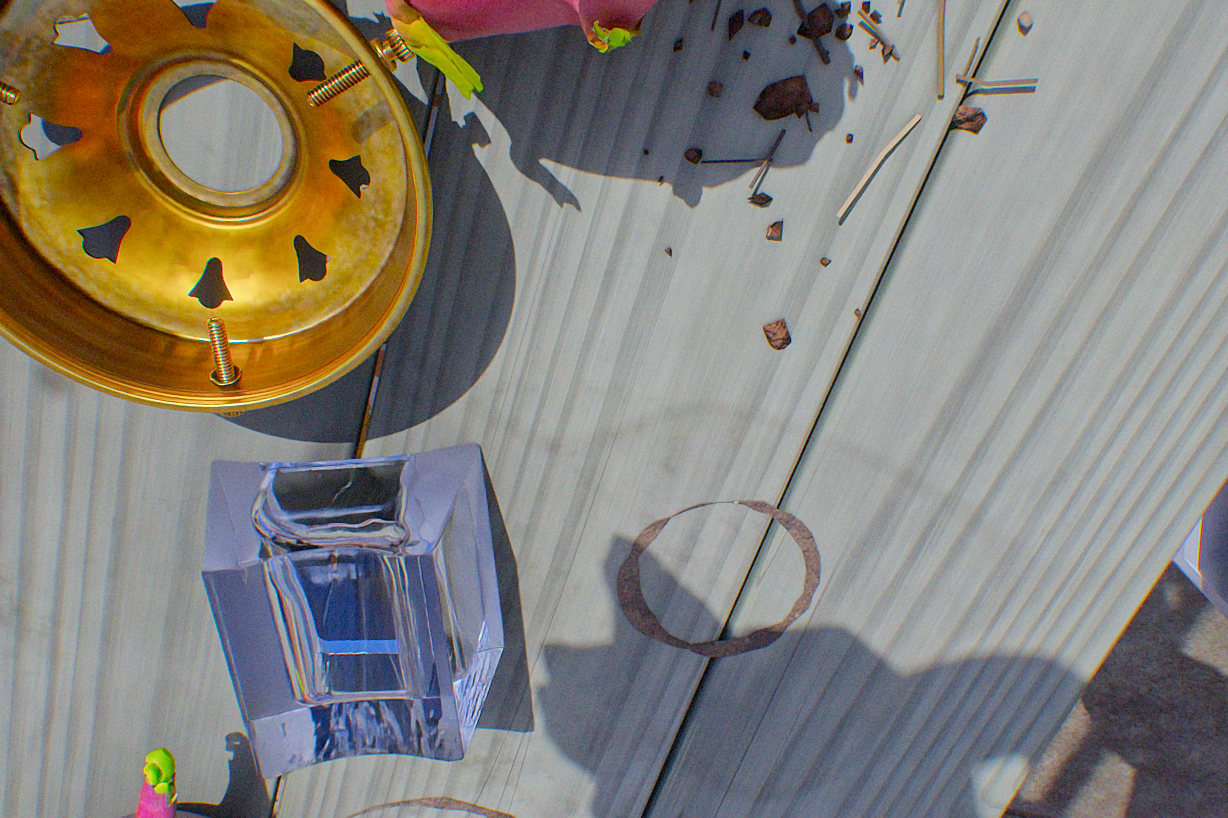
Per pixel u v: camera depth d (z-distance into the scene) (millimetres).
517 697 389
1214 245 319
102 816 403
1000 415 343
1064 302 325
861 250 313
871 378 334
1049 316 327
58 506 338
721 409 336
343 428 331
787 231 309
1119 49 291
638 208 303
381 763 400
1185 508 365
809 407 338
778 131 295
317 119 274
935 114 295
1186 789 1562
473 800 412
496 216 302
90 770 392
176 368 282
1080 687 402
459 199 299
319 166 282
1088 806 1569
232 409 275
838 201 306
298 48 278
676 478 347
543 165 295
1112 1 285
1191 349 336
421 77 282
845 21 282
